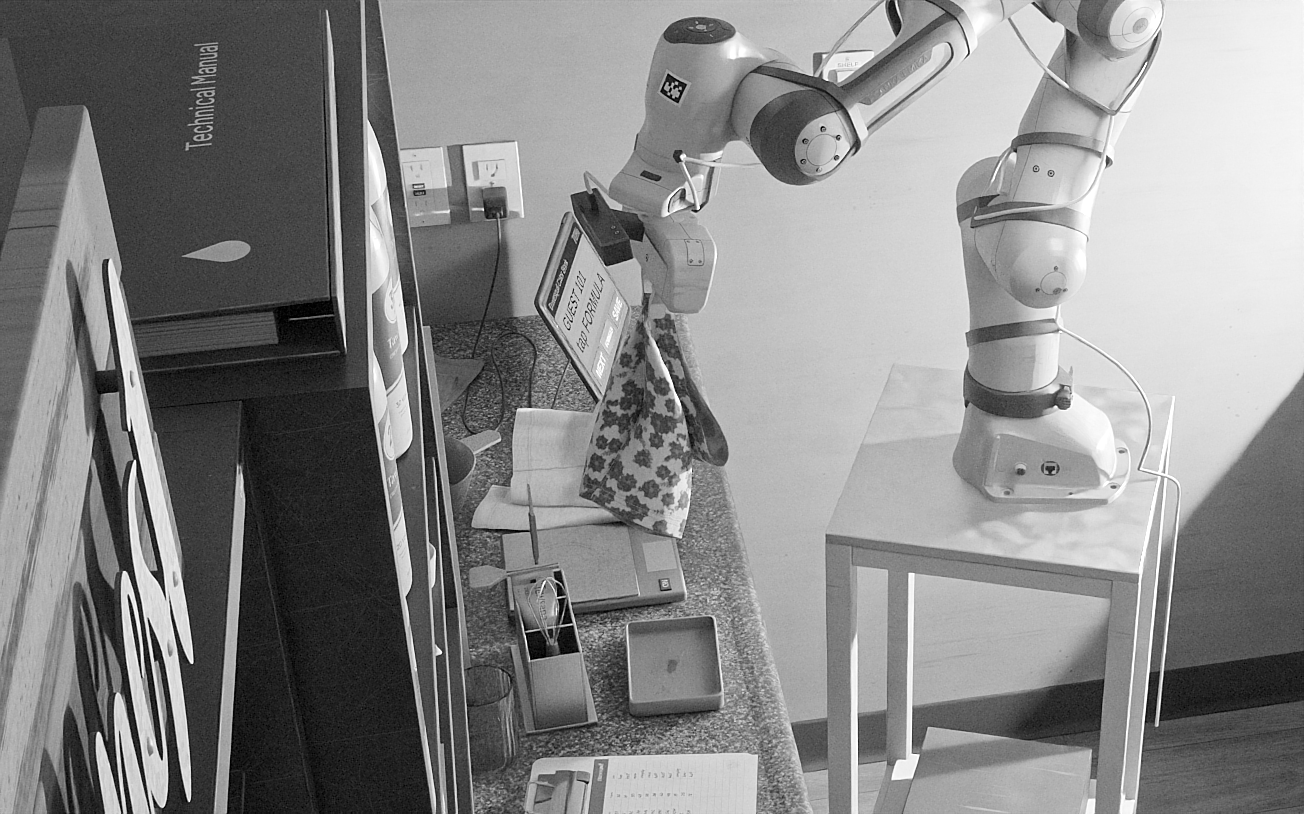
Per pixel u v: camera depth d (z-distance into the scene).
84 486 0.681
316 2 1.353
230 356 1.006
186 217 1.056
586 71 2.847
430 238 2.920
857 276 3.120
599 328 2.872
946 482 2.731
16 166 1.097
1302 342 3.388
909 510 2.678
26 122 1.137
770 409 3.207
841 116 2.182
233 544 0.896
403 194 1.776
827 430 3.253
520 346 2.952
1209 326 3.326
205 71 1.192
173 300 0.991
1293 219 3.258
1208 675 3.723
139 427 0.730
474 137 2.858
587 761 2.272
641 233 2.263
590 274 2.907
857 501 2.690
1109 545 2.635
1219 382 3.390
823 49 2.915
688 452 2.391
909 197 3.072
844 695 2.770
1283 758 3.674
